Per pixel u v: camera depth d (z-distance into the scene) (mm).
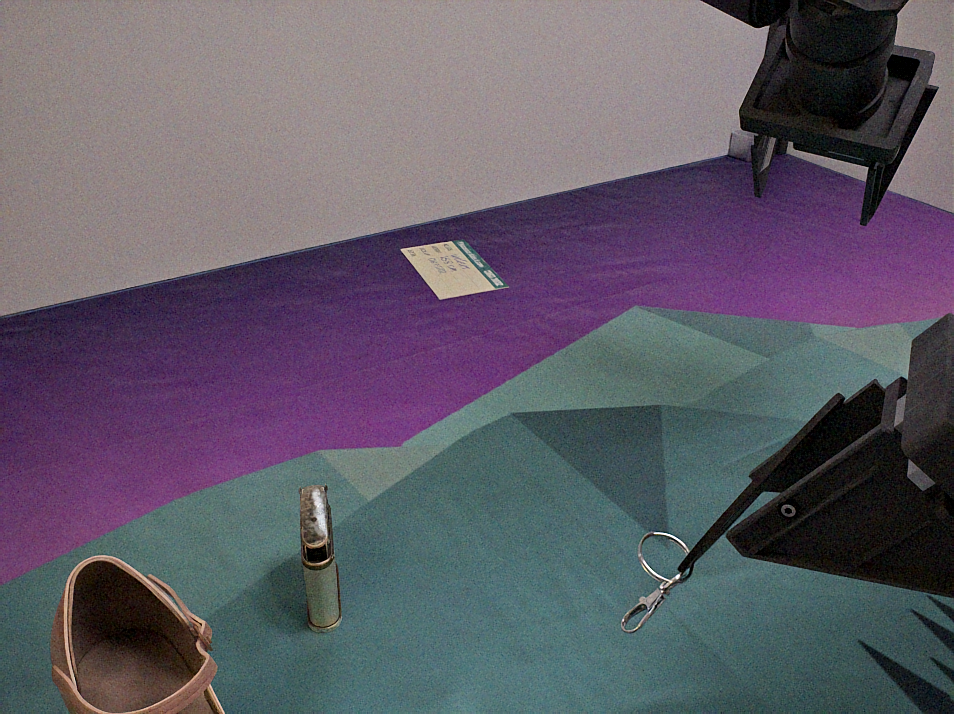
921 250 979
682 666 492
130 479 626
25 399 710
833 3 469
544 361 769
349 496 612
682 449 663
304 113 893
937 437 281
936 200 1087
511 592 537
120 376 741
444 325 822
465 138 1009
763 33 1184
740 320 837
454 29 939
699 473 638
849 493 329
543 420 693
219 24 810
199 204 878
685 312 849
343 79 898
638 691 477
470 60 966
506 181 1069
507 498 612
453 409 704
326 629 507
